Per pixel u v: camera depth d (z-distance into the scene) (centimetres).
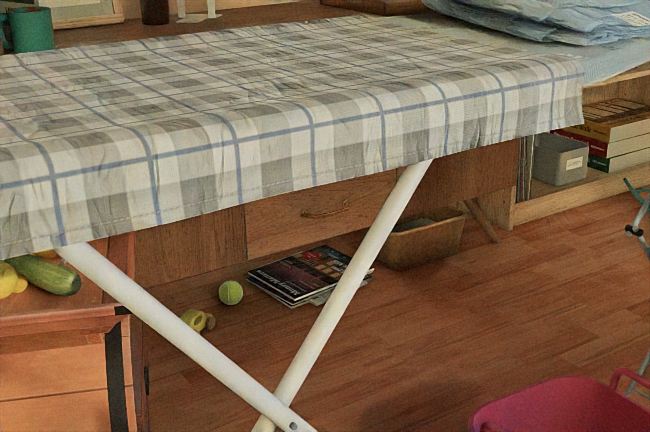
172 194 55.0
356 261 90.1
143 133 54.8
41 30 164.1
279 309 223.1
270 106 60.7
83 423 127.0
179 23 206.4
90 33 194.9
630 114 303.5
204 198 56.4
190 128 56.1
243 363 198.5
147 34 192.4
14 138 55.4
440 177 232.0
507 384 188.5
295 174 60.4
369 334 210.2
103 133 54.7
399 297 228.4
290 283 230.0
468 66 73.7
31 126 58.2
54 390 126.6
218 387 189.3
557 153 277.6
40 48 165.0
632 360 197.0
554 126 74.2
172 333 76.3
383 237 90.2
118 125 57.7
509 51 80.0
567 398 151.1
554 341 205.6
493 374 192.4
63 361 128.0
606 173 293.7
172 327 76.0
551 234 266.7
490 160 240.9
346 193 215.3
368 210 221.1
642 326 211.7
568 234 266.5
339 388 188.1
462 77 68.6
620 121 295.1
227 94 65.9
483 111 68.4
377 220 90.4
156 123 57.0
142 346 150.1
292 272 236.4
